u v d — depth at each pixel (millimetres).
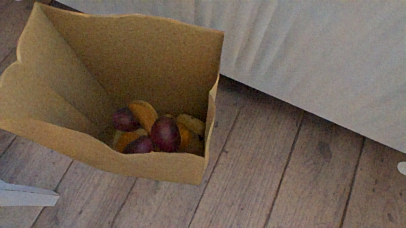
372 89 461
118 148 666
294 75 515
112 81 569
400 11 324
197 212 681
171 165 384
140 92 611
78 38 417
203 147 733
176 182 681
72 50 460
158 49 424
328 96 530
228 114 767
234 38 496
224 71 621
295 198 698
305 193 703
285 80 551
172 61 453
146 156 305
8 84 330
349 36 380
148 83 556
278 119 766
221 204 689
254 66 558
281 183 711
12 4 865
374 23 343
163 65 471
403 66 391
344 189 710
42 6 358
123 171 599
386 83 432
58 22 387
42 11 368
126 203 684
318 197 701
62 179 700
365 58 399
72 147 428
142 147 599
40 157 715
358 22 358
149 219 673
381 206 698
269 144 742
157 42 406
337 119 588
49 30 388
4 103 323
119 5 575
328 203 697
